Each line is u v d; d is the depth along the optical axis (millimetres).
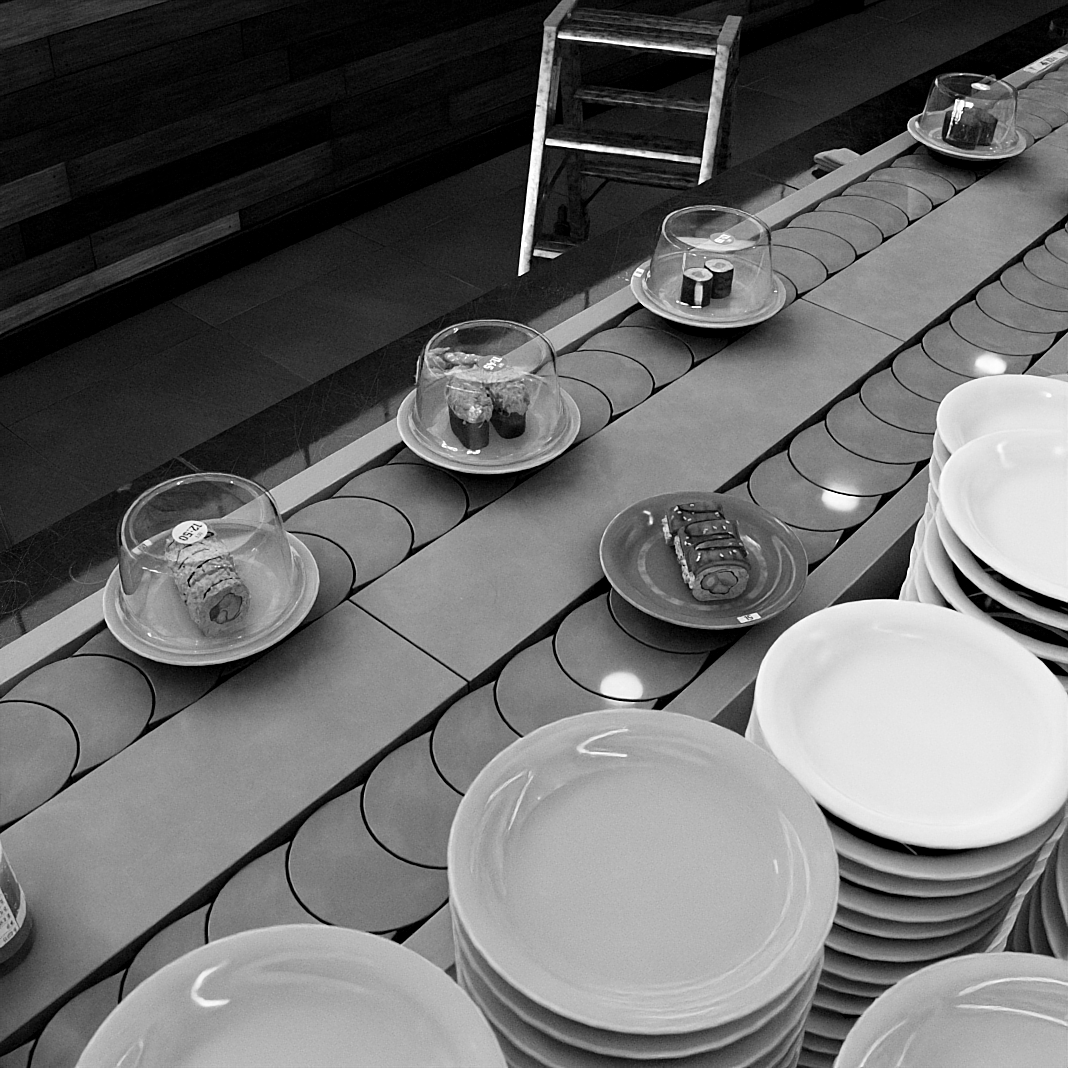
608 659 870
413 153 3798
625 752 531
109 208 3056
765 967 447
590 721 533
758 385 1133
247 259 3460
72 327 3113
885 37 5188
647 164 4059
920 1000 436
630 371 1152
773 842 498
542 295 1911
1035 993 441
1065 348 1203
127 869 720
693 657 874
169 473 1549
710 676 855
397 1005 437
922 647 614
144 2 2871
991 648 604
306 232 3585
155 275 3242
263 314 3265
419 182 3849
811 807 500
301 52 3294
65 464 2751
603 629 893
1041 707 577
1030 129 1656
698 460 1043
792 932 459
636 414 1092
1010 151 1519
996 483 687
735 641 891
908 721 577
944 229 1394
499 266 3495
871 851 532
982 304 1272
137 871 720
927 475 1037
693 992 445
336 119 3495
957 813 536
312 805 765
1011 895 583
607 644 882
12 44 2666
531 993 434
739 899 479
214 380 3021
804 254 1342
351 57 3434
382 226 3669
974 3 5661
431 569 931
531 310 1876
